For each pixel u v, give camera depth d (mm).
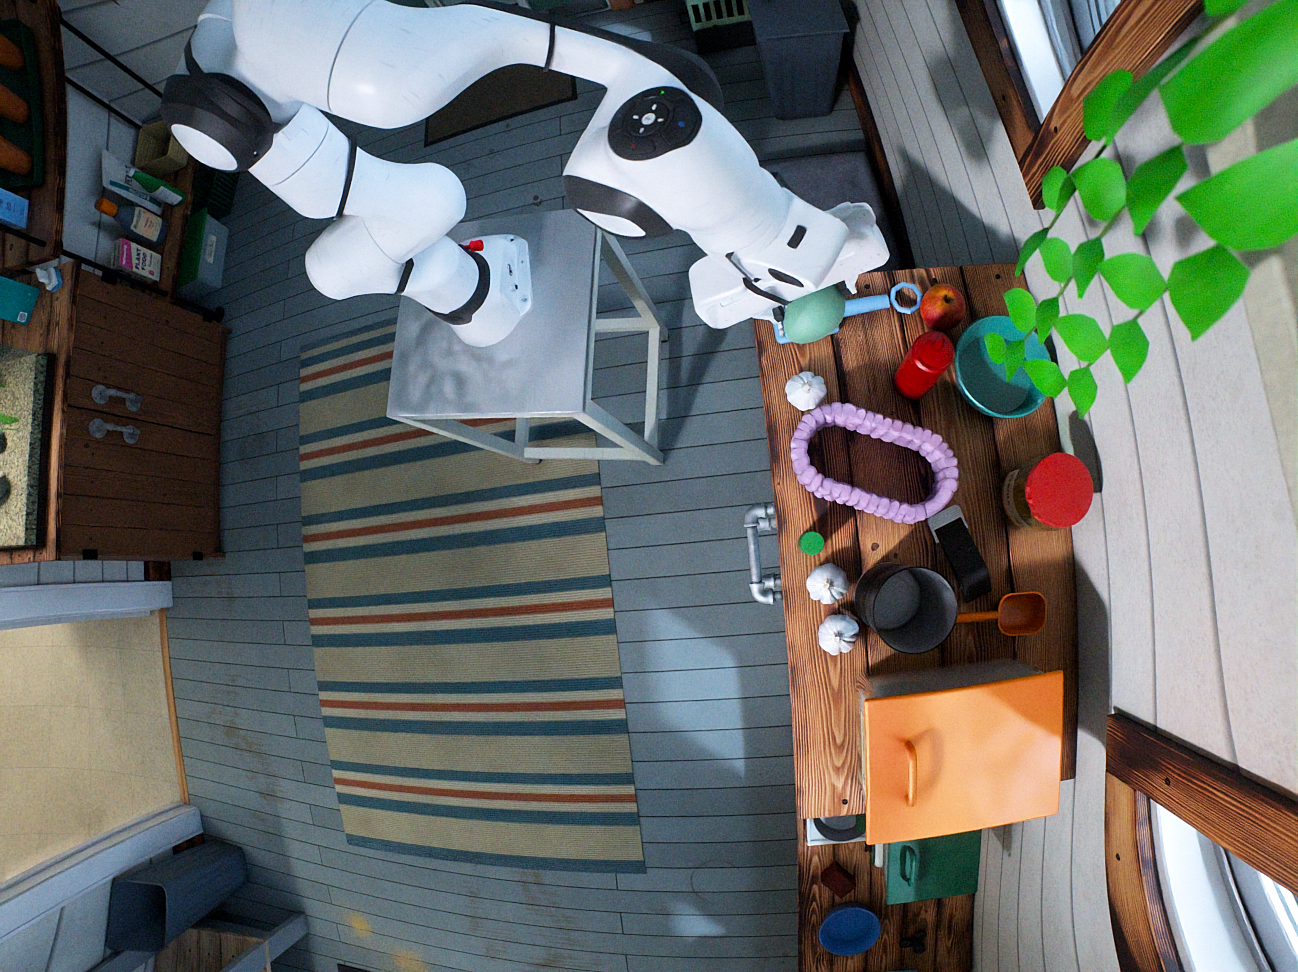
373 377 2005
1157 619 562
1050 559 806
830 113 1745
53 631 2380
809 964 1284
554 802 1739
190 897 1722
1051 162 636
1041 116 654
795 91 1619
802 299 629
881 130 1539
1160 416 535
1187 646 504
